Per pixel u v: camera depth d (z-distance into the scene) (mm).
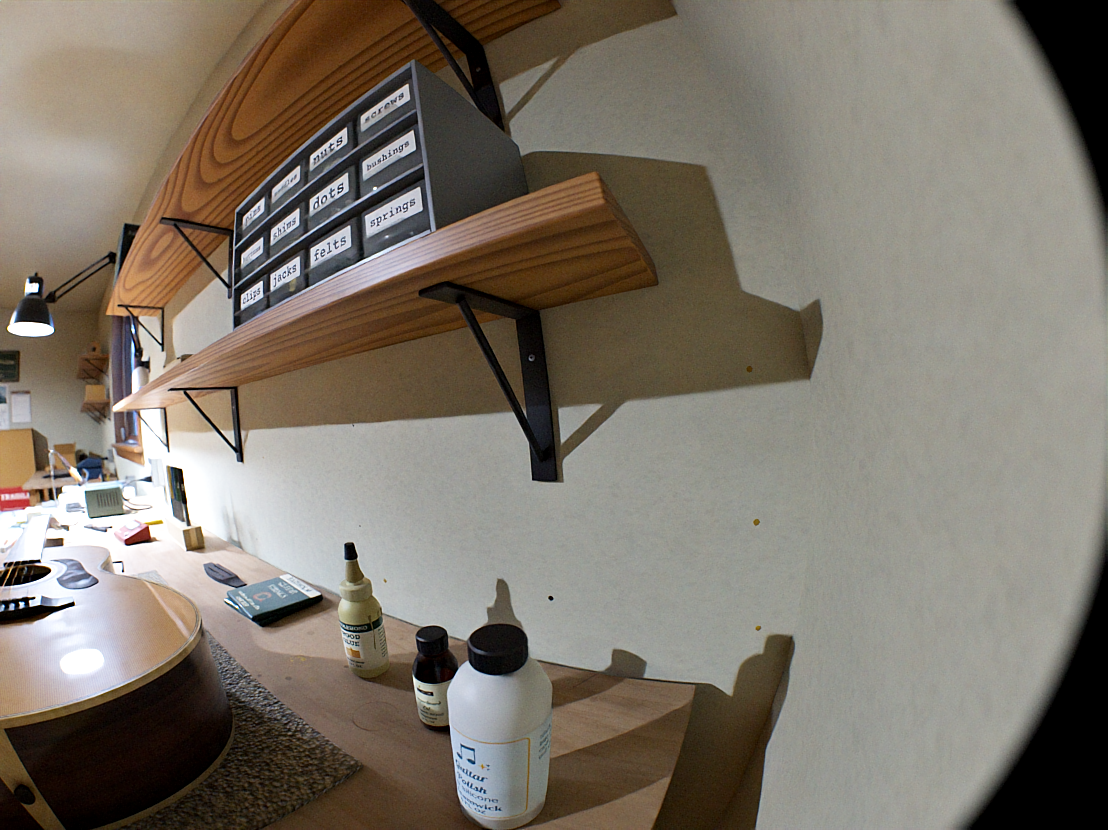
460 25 328
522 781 140
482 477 389
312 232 289
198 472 940
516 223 175
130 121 1181
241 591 500
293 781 179
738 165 223
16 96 718
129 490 1344
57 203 1501
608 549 305
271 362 487
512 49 343
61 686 126
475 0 293
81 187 1469
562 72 311
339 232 276
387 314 310
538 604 346
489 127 292
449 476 415
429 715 244
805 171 126
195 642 222
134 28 742
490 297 277
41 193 1354
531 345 347
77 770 95
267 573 617
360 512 509
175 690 181
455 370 408
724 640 230
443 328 390
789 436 213
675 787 222
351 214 269
